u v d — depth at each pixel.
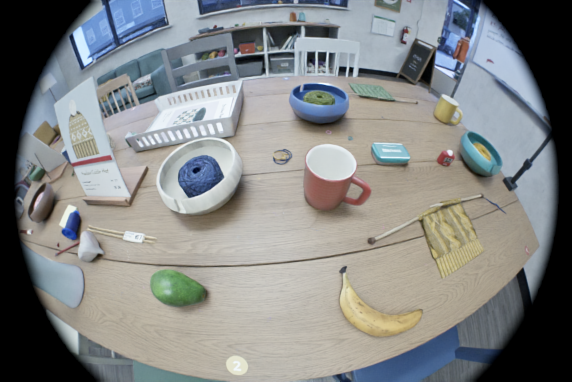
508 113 0.756
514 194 0.332
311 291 0.253
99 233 0.300
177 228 0.317
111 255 0.272
